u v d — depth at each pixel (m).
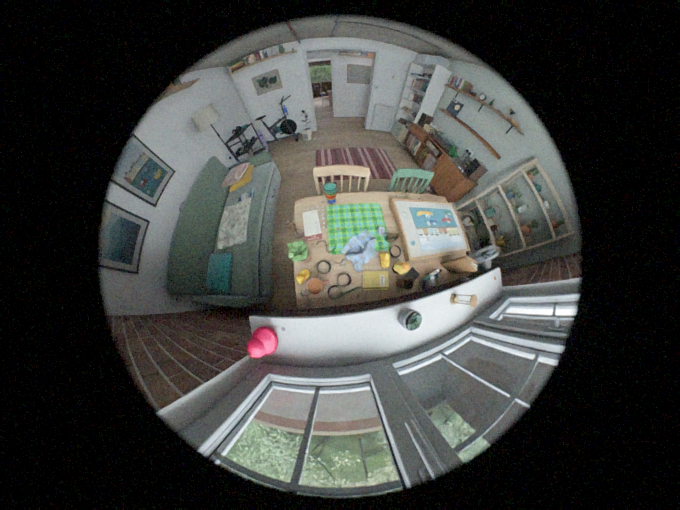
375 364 0.321
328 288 0.612
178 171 0.449
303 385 0.263
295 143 2.042
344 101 1.960
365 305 1.159
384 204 0.740
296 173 1.756
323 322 0.410
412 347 0.376
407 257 0.621
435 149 1.178
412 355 0.335
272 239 1.409
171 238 0.538
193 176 0.682
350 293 0.616
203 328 0.413
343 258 0.658
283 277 1.363
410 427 0.059
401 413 0.109
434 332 0.386
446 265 0.609
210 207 0.939
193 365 0.126
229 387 0.154
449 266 0.594
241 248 0.989
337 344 0.390
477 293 0.414
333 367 0.356
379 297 0.609
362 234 0.684
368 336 0.396
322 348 0.385
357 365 0.333
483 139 0.515
